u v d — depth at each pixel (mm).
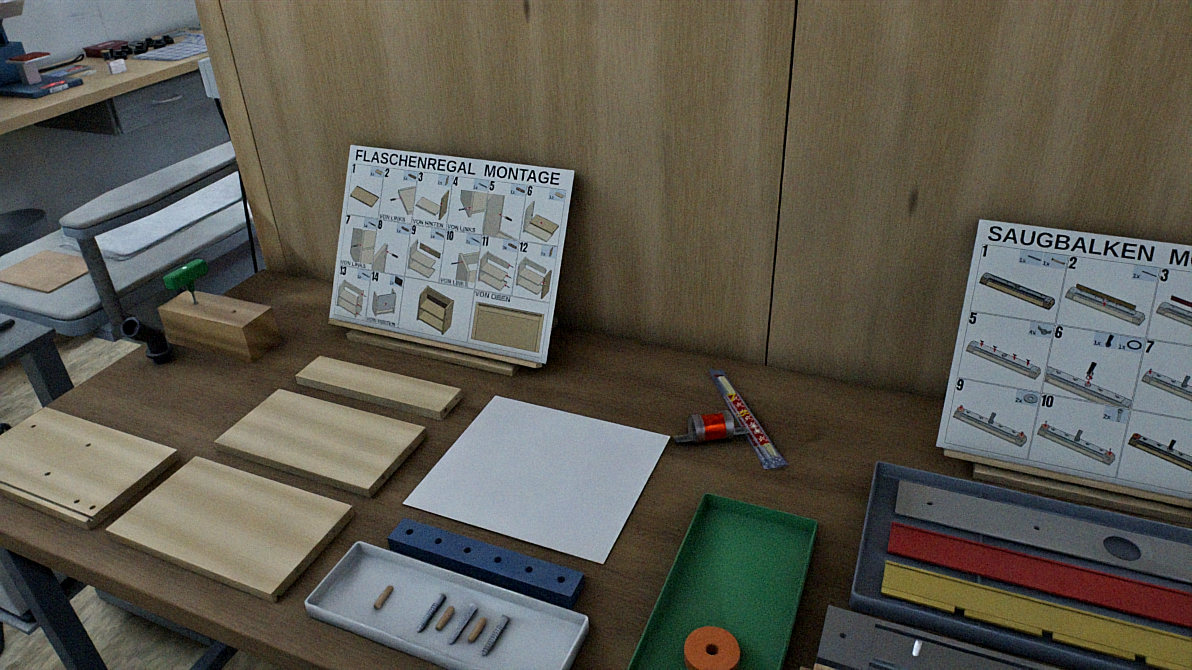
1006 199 1022
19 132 3183
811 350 1243
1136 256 968
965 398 1043
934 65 978
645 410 1184
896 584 876
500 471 1078
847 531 966
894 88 1010
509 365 1276
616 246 1290
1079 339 993
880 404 1174
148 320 1735
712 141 1139
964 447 1045
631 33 1108
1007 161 999
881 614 856
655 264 1278
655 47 1105
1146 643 797
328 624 878
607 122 1189
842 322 1199
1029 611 837
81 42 3352
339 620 863
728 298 1256
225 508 1016
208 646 1859
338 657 842
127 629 1908
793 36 1031
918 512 969
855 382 1241
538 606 872
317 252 1567
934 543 923
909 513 968
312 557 955
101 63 3206
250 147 1499
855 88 1028
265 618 888
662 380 1247
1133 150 938
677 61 1102
